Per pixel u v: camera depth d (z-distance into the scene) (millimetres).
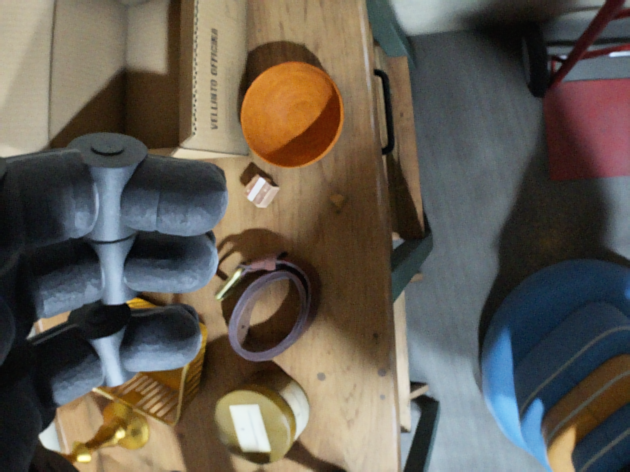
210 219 92
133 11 664
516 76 1302
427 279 1426
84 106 598
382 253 587
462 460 1429
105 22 623
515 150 1322
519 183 1326
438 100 1376
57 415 689
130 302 699
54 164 78
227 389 666
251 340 639
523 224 1331
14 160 75
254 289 601
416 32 1349
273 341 638
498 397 1214
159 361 109
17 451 80
